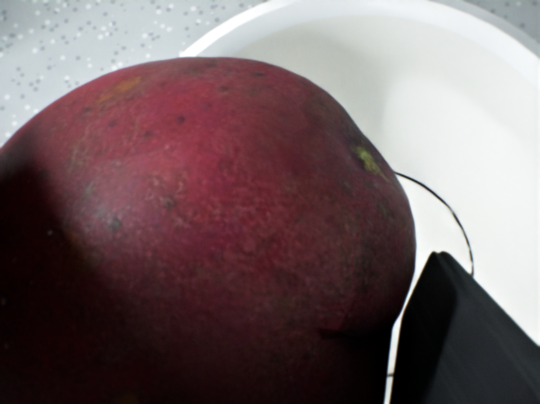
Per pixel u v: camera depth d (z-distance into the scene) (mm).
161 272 123
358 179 132
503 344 125
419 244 309
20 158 139
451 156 304
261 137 128
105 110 136
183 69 139
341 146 135
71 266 126
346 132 138
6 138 351
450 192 309
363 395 136
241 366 124
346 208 128
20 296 128
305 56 289
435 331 141
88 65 356
